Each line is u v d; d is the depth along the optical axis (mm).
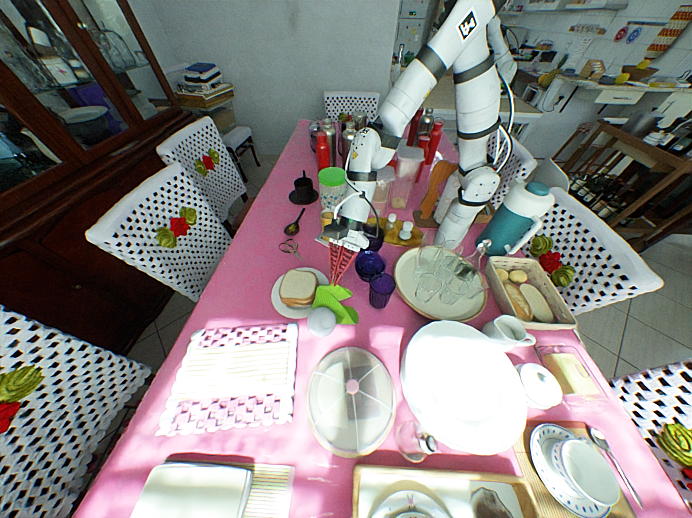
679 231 1698
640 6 2423
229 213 2150
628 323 1465
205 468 414
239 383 516
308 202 1019
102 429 657
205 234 1020
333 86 2244
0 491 470
